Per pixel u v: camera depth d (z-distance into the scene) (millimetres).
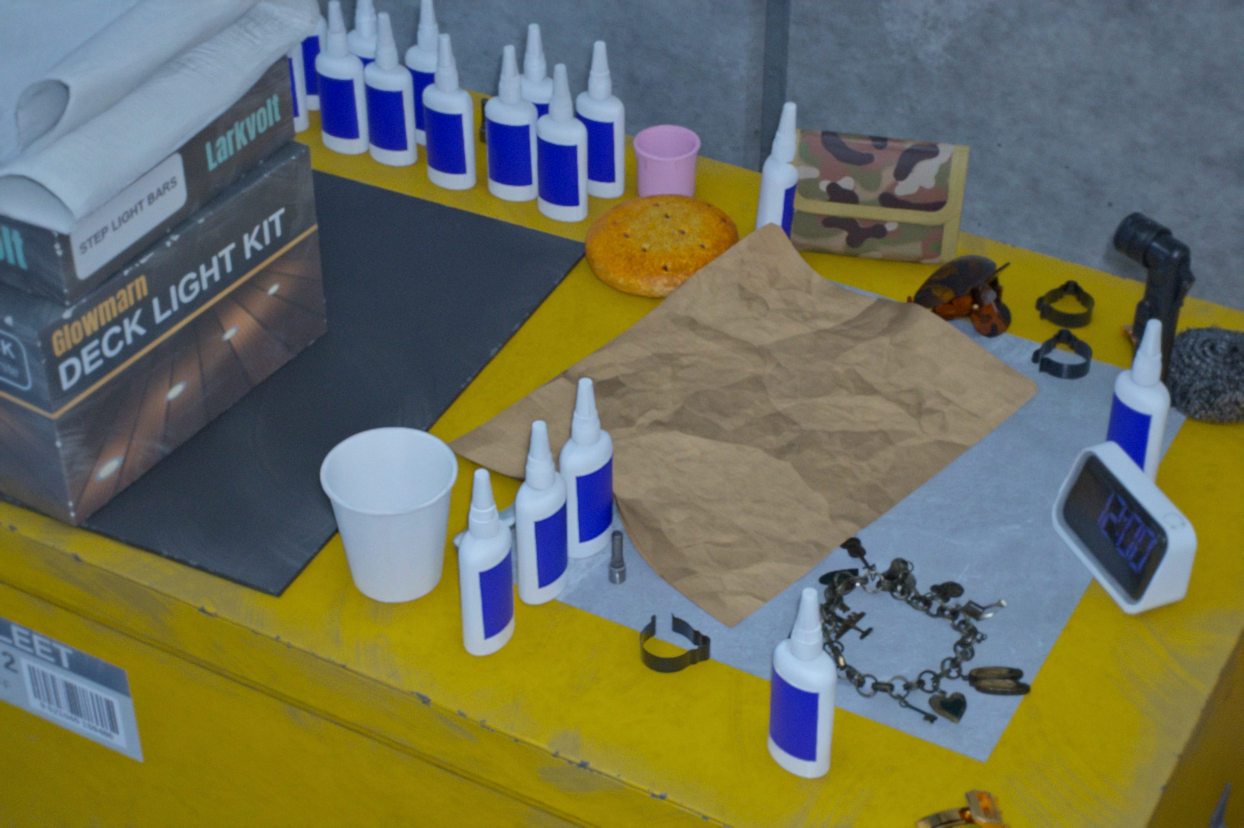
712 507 1437
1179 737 1282
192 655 1400
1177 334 1542
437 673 1321
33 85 1278
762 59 2155
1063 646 1340
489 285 1624
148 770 1524
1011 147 2059
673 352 1567
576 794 1285
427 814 1390
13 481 1425
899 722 1290
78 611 1459
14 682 1547
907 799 1245
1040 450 1484
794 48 2117
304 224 1512
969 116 2063
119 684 1482
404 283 1626
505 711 1297
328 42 1723
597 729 1286
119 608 1411
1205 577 1388
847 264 1655
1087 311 1587
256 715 1423
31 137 1319
